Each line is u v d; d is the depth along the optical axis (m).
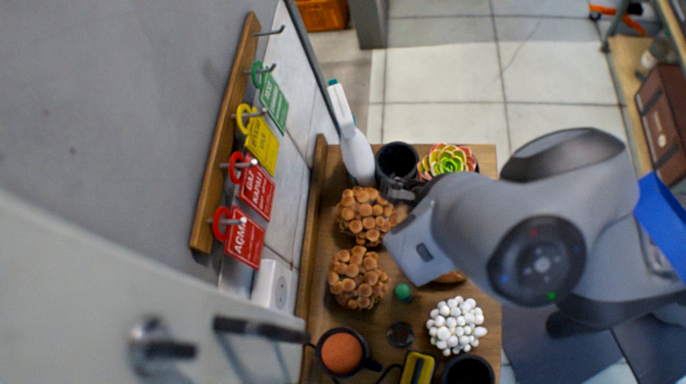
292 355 0.351
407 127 1.947
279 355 0.319
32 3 0.220
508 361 1.464
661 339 0.682
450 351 0.721
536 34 2.015
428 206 0.391
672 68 1.379
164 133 0.381
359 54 2.180
